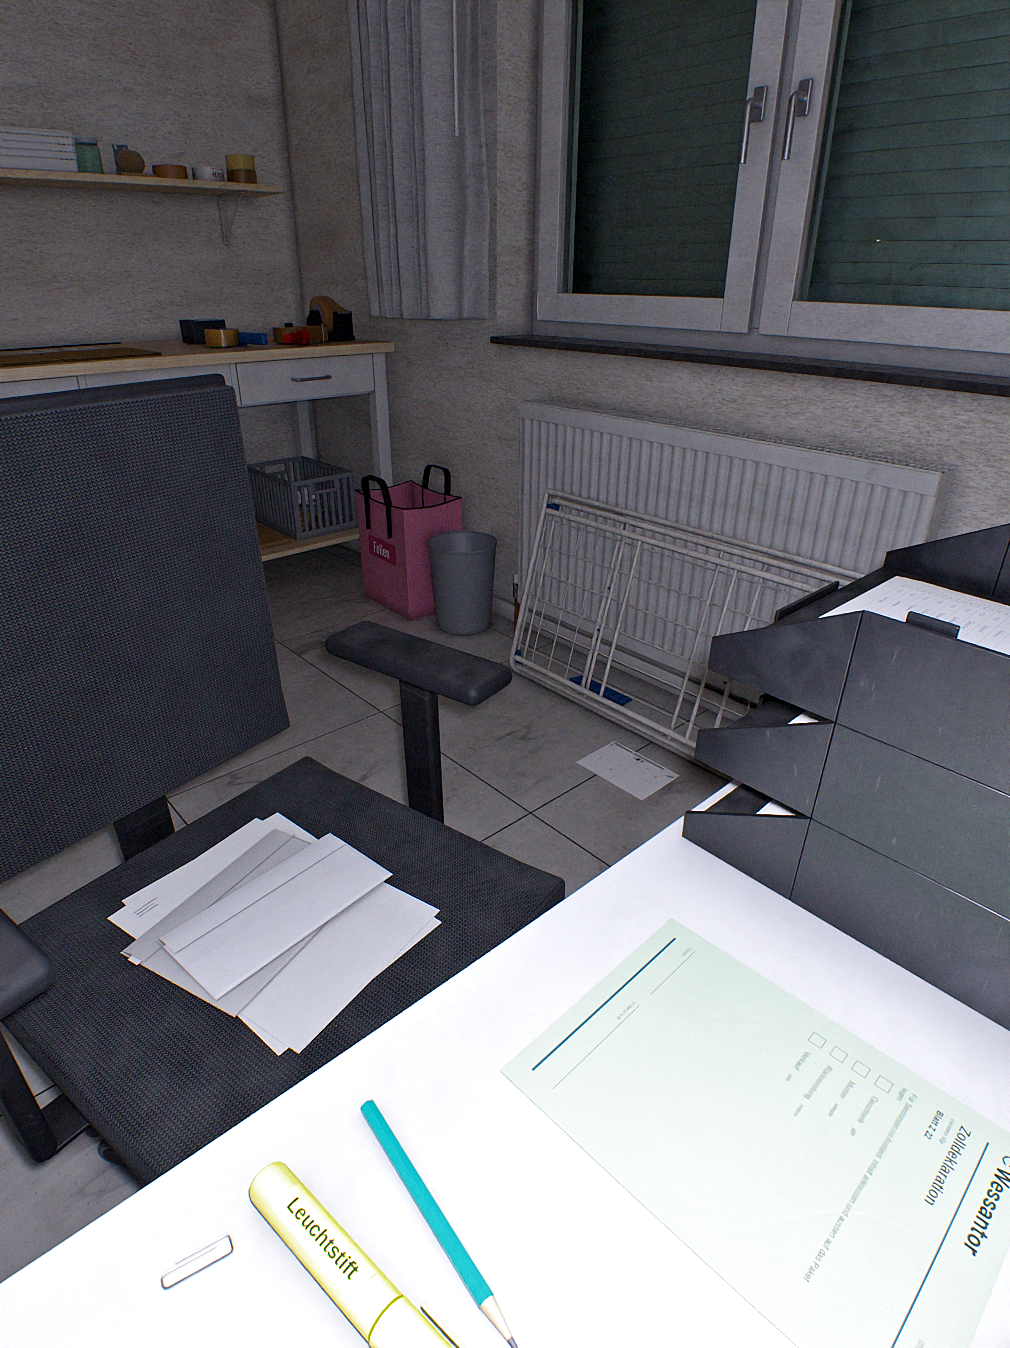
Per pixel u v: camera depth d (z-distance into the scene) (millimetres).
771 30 1568
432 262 2063
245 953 757
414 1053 383
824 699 415
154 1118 610
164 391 784
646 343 2073
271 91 2674
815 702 420
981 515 1461
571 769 1854
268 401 2401
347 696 2167
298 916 803
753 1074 372
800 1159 335
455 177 1994
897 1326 277
